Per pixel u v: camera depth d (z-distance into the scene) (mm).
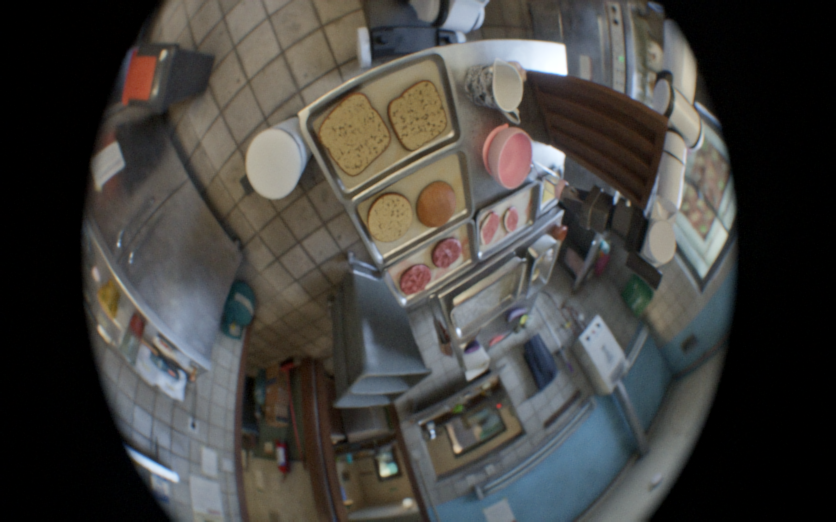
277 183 628
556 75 224
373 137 292
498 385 2880
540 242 587
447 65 247
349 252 1402
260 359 1858
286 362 1958
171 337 281
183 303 413
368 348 937
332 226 1291
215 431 503
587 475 485
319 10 513
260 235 1102
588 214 269
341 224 1308
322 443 1442
